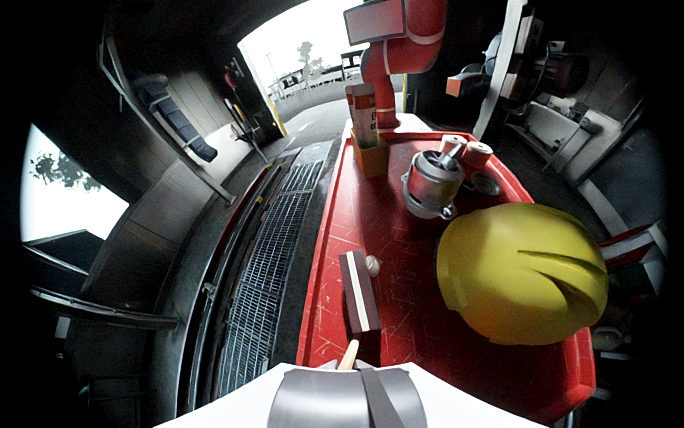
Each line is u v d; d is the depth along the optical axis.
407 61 0.261
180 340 0.541
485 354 0.080
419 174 0.174
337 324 0.172
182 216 1.504
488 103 0.478
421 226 0.244
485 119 0.555
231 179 2.603
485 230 0.104
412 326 0.147
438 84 1.841
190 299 0.886
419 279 0.188
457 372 0.081
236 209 1.491
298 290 0.866
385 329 0.154
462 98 1.901
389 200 0.301
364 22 0.229
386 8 0.165
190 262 1.266
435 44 0.168
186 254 1.437
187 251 1.443
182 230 1.487
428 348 0.119
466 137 0.394
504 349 0.070
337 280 0.219
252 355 0.568
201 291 0.854
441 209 0.202
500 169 0.262
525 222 0.066
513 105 0.391
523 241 0.061
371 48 0.268
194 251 1.392
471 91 0.521
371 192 0.328
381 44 0.246
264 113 2.785
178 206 1.430
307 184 1.618
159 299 0.795
